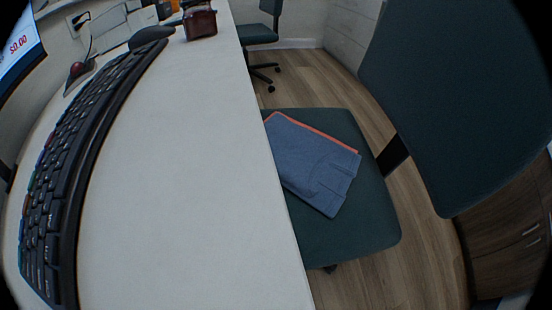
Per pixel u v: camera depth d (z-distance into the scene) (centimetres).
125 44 30.4
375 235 31.5
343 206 35.4
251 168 8.9
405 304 51.7
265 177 8.7
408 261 64.7
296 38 182.5
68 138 8.1
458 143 15.9
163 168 8.8
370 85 35.8
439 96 18.2
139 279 5.5
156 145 9.7
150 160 9.1
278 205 7.9
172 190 8.1
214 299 5.5
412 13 17.2
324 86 141.4
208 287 5.8
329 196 35.7
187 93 12.7
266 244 6.9
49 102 19.9
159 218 7.3
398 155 38.1
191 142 9.8
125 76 13.2
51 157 7.0
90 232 6.2
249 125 10.6
